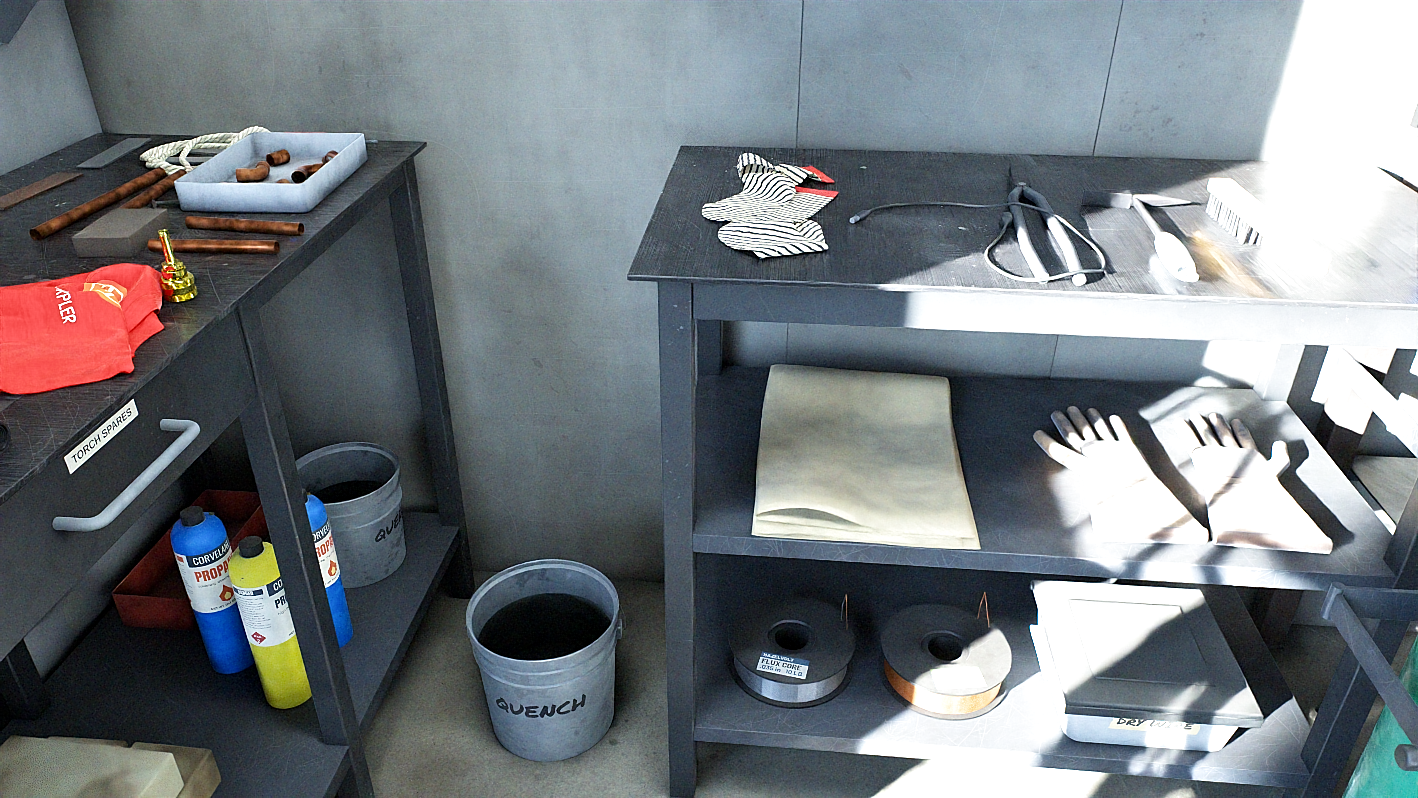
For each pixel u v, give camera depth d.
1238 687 1.449
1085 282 1.108
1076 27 1.457
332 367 1.873
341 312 1.813
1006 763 1.491
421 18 1.544
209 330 1.058
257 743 1.469
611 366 1.812
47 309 0.980
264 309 1.826
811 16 1.486
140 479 0.896
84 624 1.702
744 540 1.336
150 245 1.184
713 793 1.607
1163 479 1.449
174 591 1.754
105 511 0.854
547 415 1.877
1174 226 1.259
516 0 1.517
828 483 1.397
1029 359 1.723
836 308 1.161
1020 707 1.551
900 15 1.473
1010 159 1.507
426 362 1.744
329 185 1.368
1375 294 1.078
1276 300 1.069
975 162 1.494
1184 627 1.552
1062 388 1.680
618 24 1.519
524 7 1.521
